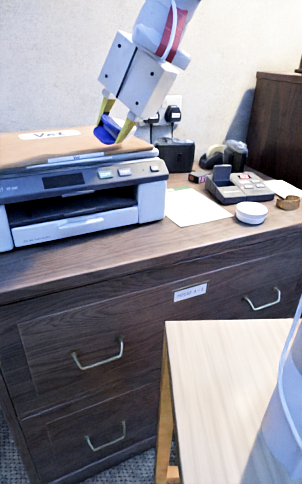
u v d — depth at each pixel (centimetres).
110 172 60.8
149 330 71.4
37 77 80.8
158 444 72.7
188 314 74.5
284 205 78.9
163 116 99.6
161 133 103.2
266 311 89.1
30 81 80.6
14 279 52.2
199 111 105.0
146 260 59.3
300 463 33.6
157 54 43.9
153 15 44.5
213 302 76.4
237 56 101.0
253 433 39.7
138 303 65.5
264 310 88.4
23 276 53.0
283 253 78.7
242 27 97.0
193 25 90.7
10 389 62.5
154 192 66.6
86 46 82.1
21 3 72.4
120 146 64.3
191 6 44.2
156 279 64.5
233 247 69.9
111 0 79.4
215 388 45.0
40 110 84.9
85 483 92.3
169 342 51.9
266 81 102.0
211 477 35.4
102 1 78.7
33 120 85.4
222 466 36.4
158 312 69.6
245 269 75.3
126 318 66.2
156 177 64.6
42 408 69.5
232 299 79.1
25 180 55.1
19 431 69.9
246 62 103.4
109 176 60.4
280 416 35.0
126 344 70.4
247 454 37.6
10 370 60.0
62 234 61.2
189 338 52.8
